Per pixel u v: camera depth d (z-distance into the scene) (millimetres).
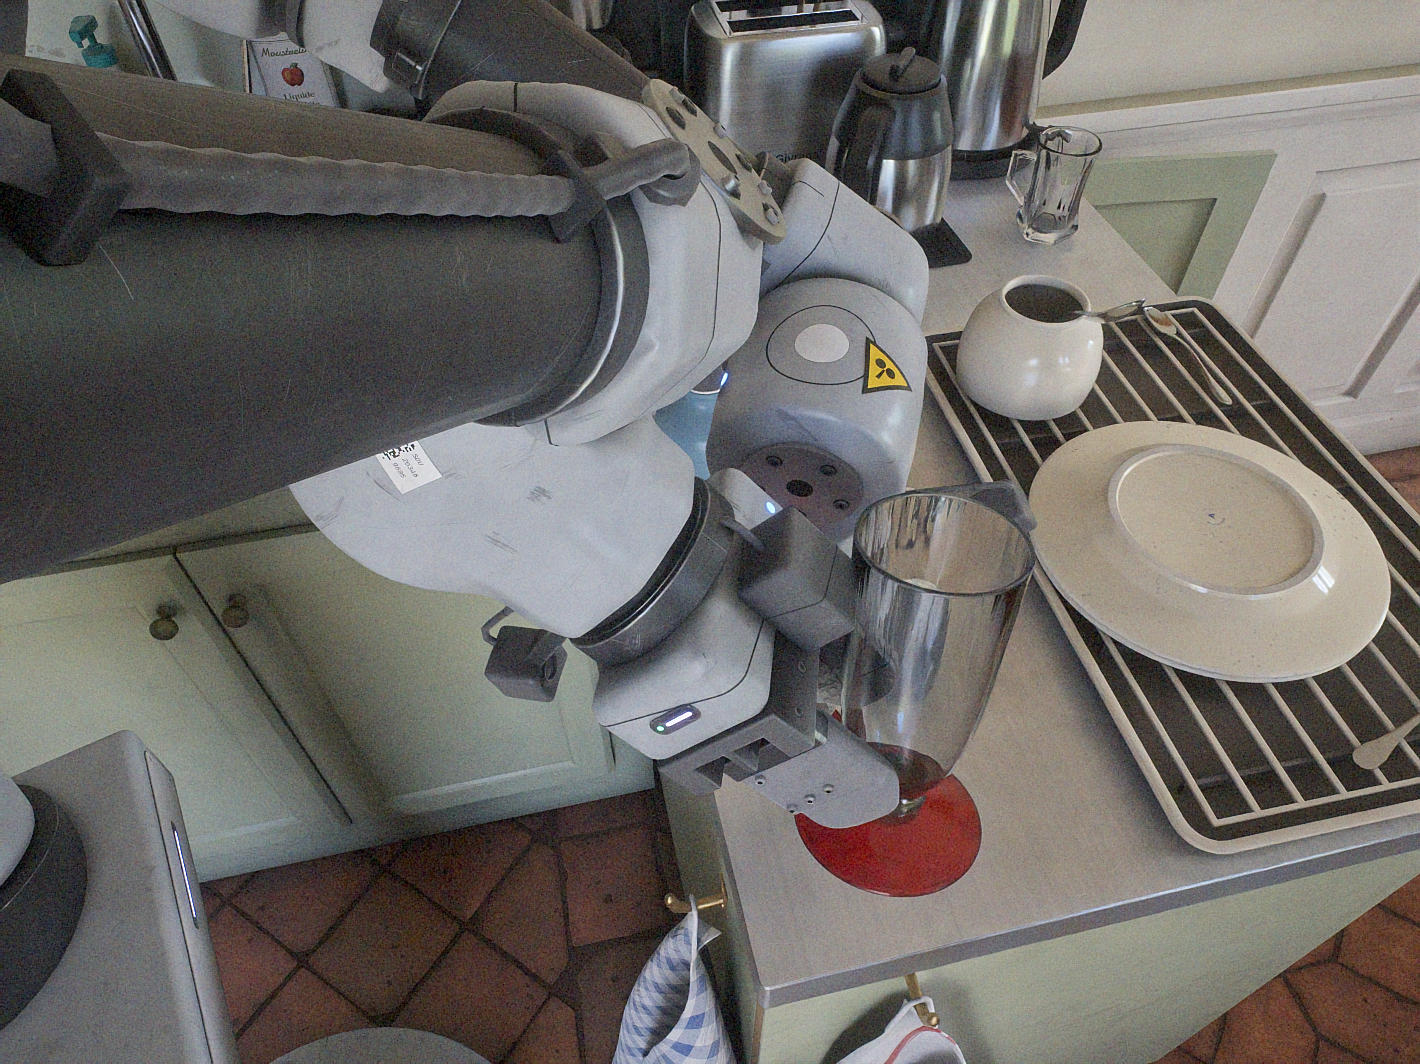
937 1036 715
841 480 368
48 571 917
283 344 109
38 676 1012
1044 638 701
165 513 108
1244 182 1351
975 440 825
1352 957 1382
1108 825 605
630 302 190
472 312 144
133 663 1029
